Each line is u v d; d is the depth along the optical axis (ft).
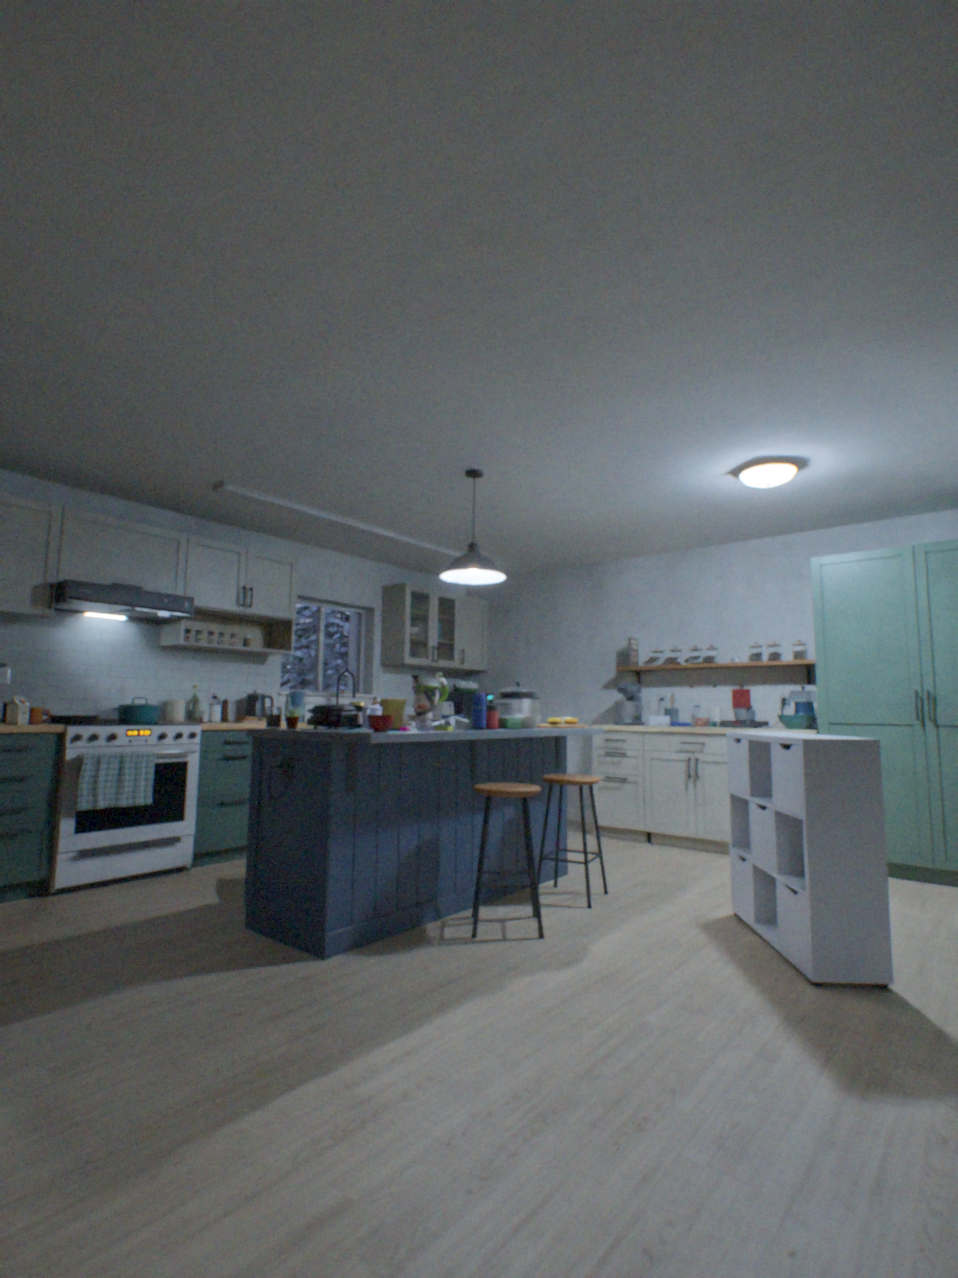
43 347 8.549
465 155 5.531
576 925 10.219
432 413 10.324
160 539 14.279
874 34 4.514
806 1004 7.510
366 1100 5.570
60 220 6.318
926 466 12.294
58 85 4.947
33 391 9.743
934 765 13.027
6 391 9.752
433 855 10.435
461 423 10.671
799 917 8.354
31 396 9.900
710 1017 7.163
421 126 5.261
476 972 8.333
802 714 14.760
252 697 16.222
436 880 10.453
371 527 16.571
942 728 13.023
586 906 11.229
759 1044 6.587
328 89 4.956
